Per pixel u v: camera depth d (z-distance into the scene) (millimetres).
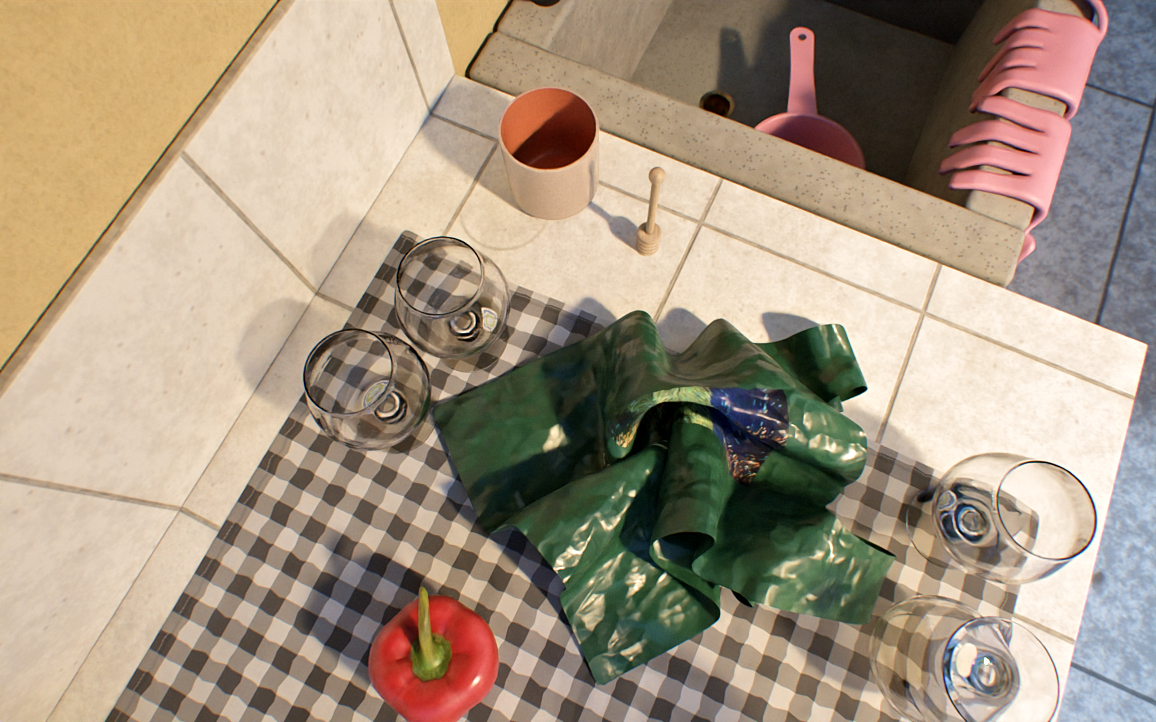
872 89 1013
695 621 490
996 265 598
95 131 349
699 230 591
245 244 472
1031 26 672
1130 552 1268
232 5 394
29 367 357
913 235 608
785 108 1006
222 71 407
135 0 340
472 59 687
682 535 482
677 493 458
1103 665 1212
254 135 437
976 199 618
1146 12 1638
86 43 326
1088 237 1463
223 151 419
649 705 479
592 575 490
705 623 487
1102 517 513
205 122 397
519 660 490
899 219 613
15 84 305
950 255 603
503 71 670
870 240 585
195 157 401
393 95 564
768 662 486
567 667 488
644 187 605
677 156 643
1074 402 540
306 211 520
